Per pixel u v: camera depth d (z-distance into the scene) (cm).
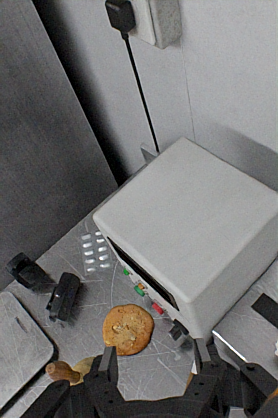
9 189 92.6
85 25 78.9
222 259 44.0
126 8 52.0
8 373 64.8
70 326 68.7
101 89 96.0
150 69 71.9
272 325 55.1
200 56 58.6
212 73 59.3
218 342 58.7
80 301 70.8
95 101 105.0
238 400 20.6
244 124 62.3
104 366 22.8
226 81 58.1
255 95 55.6
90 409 21.0
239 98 58.7
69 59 97.8
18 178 92.6
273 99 53.5
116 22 53.8
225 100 61.6
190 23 55.2
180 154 53.2
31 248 110.0
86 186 111.5
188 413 16.0
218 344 60.1
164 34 54.9
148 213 49.2
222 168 50.6
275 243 54.3
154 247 46.5
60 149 96.7
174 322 58.7
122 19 52.7
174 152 53.6
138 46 69.5
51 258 76.9
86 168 107.2
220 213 47.1
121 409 16.7
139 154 108.7
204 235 46.0
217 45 54.2
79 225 79.7
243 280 53.4
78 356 65.7
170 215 48.4
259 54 49.7
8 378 64.4
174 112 76.6
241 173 49.6
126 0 51.9
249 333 55.1
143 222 48.6
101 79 91.7
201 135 75.1
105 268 73.3
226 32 51.2
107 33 74.5
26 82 80.1
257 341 54.4
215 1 49.0
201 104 67.5
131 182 52.4
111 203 51.2
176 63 64.4
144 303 68.2
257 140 62.8
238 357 54.6
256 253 50.1
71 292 69.4
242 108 59.8
